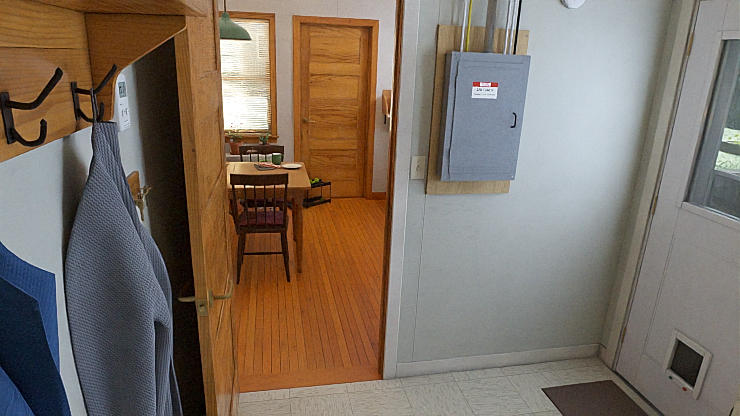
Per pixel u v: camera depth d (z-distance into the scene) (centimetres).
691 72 218.2
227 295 148.3
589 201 253.1
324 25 525.9
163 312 91.1
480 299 258.9
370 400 245.0
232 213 454.2
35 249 69.6
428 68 213.5
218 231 181.2
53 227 75.6
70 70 78.6
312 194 586.4
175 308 167.4
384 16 529.0
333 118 562.9
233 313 224.1
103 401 88.3
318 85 547.5
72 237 78.9
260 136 539.3
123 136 113.4
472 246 247.3
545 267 260.9
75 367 82.2
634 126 244.2
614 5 221.4
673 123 229.6
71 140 83.4
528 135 233.8
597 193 252.6
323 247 439.8
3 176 61.4
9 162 63.0
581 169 245.9
